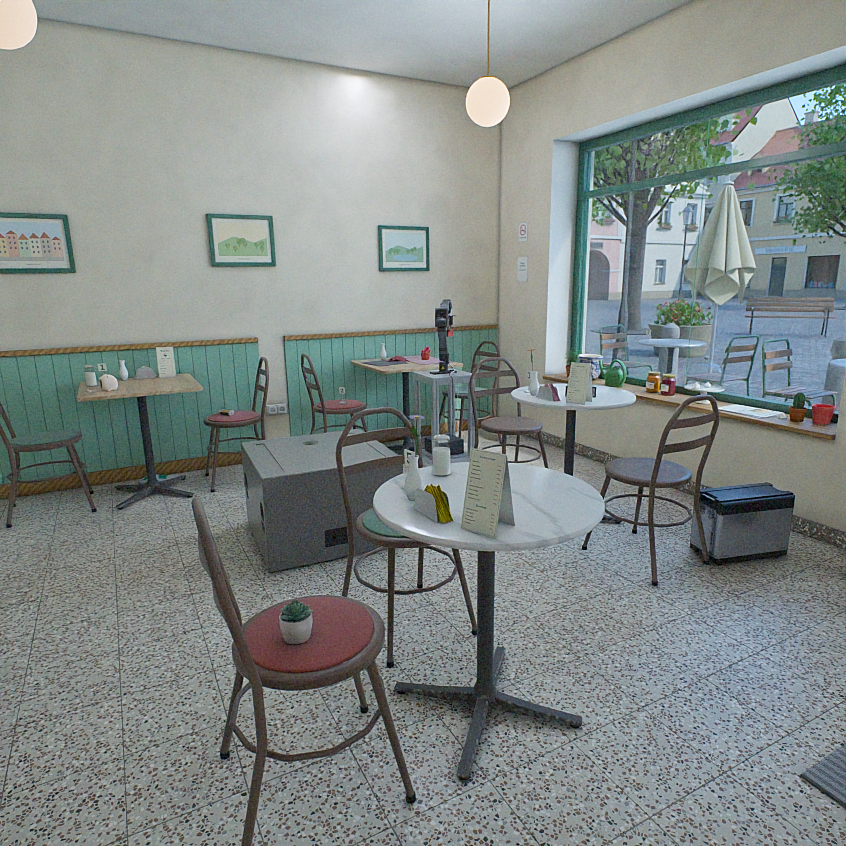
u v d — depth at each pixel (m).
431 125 4.787
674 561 2.926
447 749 1.772
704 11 3.340
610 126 4.167
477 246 5.213
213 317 4.302
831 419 3.259
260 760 1.392
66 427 3.992
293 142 4.316
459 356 5.342
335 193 4.535
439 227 5.004
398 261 4.880
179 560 3.006
